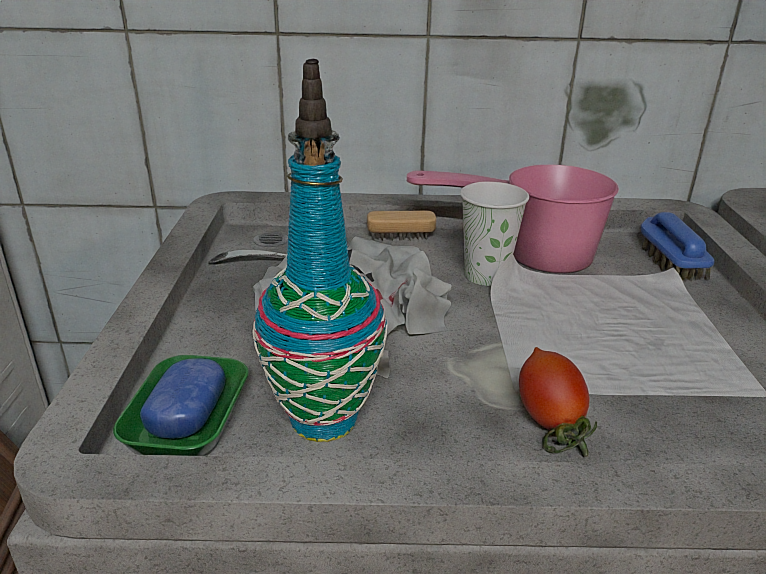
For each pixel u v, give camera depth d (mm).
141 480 475
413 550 484
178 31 873
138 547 484
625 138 938
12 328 1027
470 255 794
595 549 485
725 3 850
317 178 456
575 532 472
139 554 487
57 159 959
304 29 869
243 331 707
